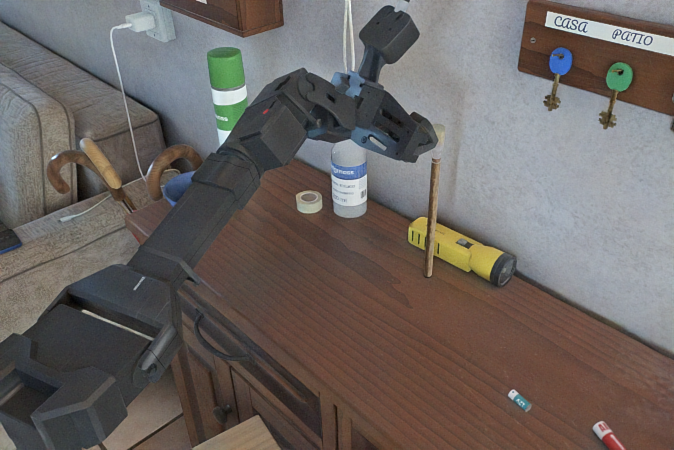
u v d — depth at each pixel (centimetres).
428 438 68.6
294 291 88.8
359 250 96.2
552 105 73.4
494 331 81.5
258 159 55.3
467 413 71.1
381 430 69.8
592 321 82.6
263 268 93.2
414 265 92.9
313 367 77.2
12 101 143.8
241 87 102.6
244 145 54.7
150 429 166.6
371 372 76.3
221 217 52.6
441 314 84.3
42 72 176.0
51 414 39.2
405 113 64.7
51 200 148.2
